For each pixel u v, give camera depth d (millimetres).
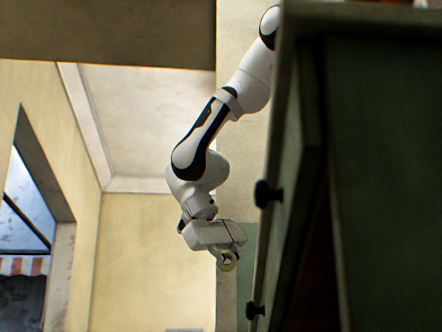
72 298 4283
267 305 879
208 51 2493
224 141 1897
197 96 4416
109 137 4788
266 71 1386
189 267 5116
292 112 535
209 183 1482
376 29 510
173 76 4212
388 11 509
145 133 4771
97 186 5131
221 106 1373
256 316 1146
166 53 2488
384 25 507
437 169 462
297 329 829
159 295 4966
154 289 4983
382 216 436
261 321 1034
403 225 435
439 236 436
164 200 5360
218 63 2032
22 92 3252
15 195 5160
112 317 4826
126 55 2484
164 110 4534
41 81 3588
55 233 4382
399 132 473
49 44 2404
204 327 4906
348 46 505
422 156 466
